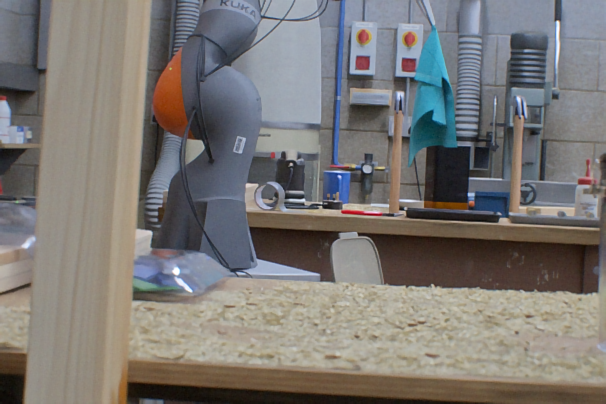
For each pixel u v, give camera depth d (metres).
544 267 4.032
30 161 7.161
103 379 1.174
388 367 1.278
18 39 7.148
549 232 3.971
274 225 4.018
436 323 1.600
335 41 7.050
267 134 6.559
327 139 7.065
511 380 1.253
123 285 1.187
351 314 1.658
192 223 3.477
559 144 6.995
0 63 6.489
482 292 1.955
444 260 4.049
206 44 3.564
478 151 6.846
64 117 1.191
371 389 1.256
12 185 7.170
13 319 1.472
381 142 7.049
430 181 4.240
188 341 1.380
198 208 3.472
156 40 7.105
